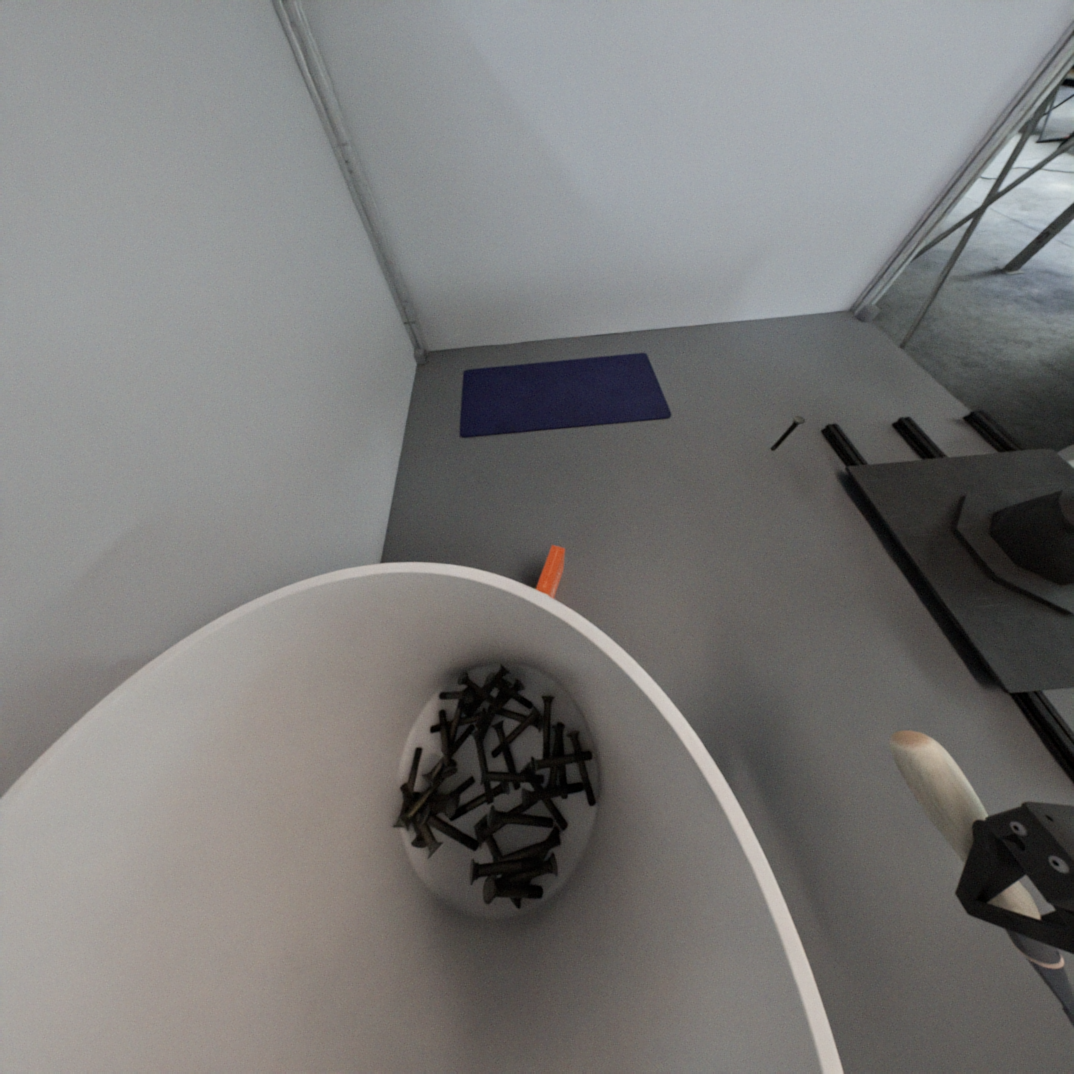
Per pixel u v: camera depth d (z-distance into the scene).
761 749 0.394
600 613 0.487
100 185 0.218
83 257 0.206
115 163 0.227
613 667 0.136
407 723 0.402
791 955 0.089
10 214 0.177
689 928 0.150
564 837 0.360
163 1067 0.148
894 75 0.508
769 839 0.355
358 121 0.509
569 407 0.709
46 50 0.198
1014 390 1.630
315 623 0.179
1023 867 0.175
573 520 0.570
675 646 0.458
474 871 0.309
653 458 0.630
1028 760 0.376
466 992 0.253
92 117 0.217
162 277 0.251
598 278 0.730
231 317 0.308
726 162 0.580
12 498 0.169
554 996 0.229
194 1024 0.162
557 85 0.493
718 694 0.426
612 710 0.209
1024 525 0.443
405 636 0.253
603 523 0.564
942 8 0.459
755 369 0.744
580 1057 0.183
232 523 0.290
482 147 0.543
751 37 0.468
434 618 0.231
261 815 0.219
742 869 0.103
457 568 0.152
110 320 0.217
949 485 0.534
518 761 0.397
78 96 0.211
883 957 0.310
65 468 0.190
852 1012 0.295
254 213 0.346
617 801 0.292
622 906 0.231
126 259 0.229
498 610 0.188
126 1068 0.139
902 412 0.654
